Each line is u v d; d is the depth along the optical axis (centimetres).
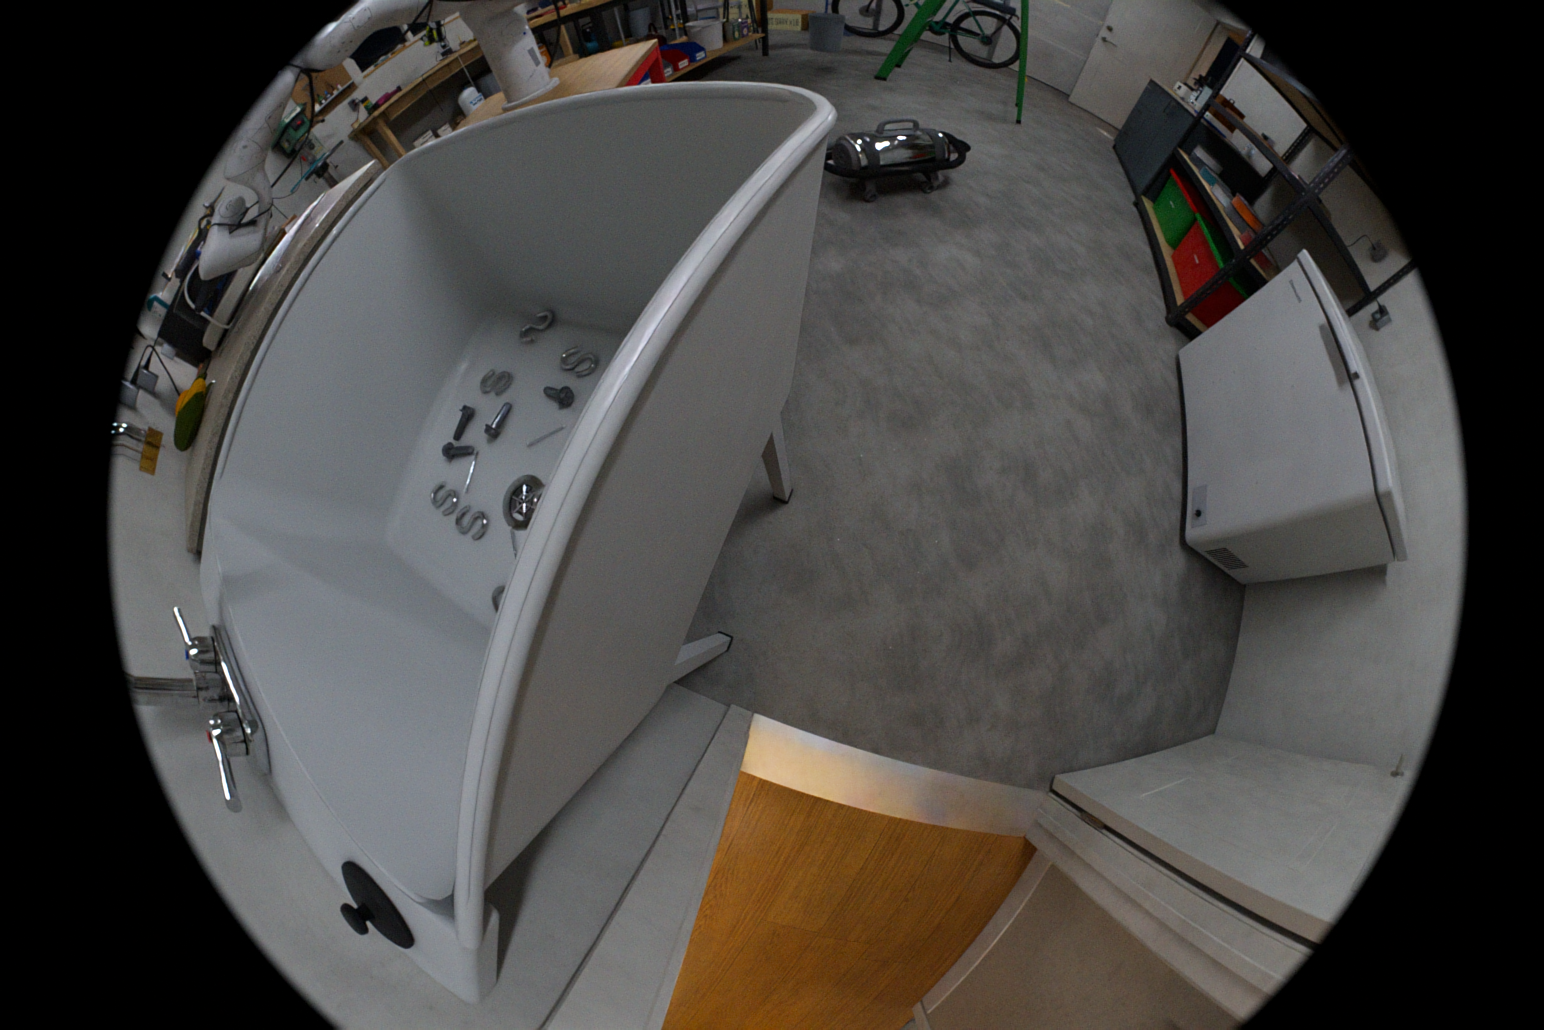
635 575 18.5
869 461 100.1
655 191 25.9
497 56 21.9
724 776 52.7
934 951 72.4
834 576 95.0
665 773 48.5
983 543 96.2
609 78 33.9
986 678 89.9
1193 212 85.1
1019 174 128.6
